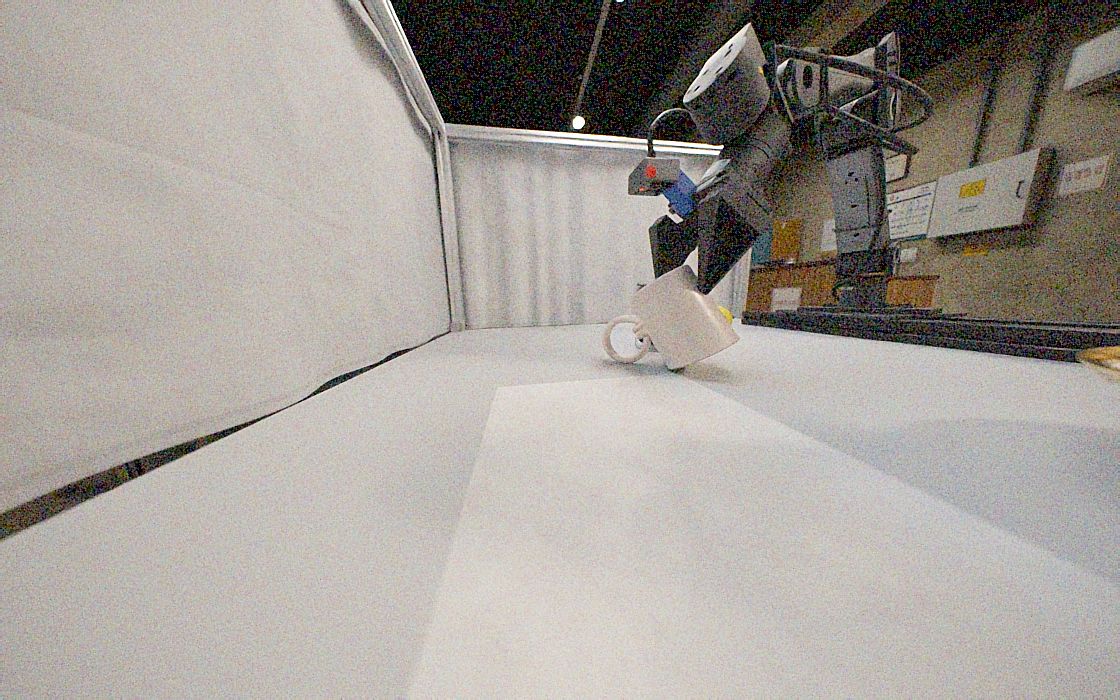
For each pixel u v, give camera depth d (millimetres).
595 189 796
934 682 58
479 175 741
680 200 285
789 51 242
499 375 299
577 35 1801
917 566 82
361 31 394
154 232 157
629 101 2423
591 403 213
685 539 93
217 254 183
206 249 178
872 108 368
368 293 367
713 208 233
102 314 141
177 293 166
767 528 96
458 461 141
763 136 261
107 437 143
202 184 177
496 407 210
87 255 137
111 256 144
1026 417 173
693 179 836
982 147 1931
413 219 527
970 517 99
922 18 1746
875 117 377
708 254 249
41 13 126
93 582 83
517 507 109
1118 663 60
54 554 93
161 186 160
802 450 143
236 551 93
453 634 68
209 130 181
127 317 149
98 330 140
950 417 176
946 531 93
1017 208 1746
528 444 156
